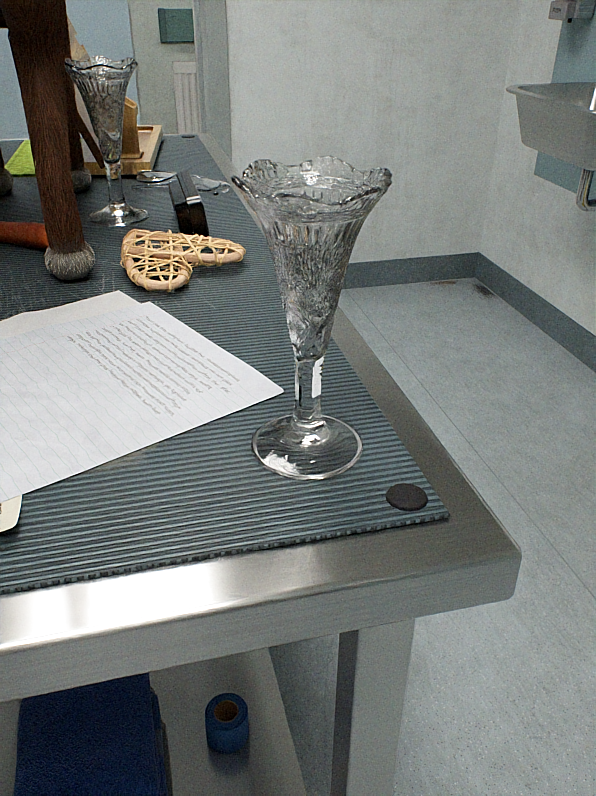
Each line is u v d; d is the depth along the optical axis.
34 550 0.387
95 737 0.861
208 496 0.428
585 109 1.643
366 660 0.475
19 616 0.353
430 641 1.399
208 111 2.455
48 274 0.731
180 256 0.717
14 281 0.714
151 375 0.548
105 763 0.826
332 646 1.385
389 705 0.507
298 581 0.375
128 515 0.412
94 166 1.048
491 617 1.452
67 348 0.583
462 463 1.903
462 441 1.992
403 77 2.566
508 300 2.813
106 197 0.976
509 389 2.243
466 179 2.826
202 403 0.515
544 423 2.076
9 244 0.807
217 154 1.225
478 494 0.440
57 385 0.533
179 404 0.513
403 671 0.491
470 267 3.028
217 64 2.386
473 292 2.916
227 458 0.461
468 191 2.854
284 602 0.369
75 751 0.845
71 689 0.920
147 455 0.463
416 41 2.515
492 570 0.398
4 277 0.723
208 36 2.338
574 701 1.291
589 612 1.468
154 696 0.945
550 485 1.827
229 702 0.969
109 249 0.798
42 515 0.412
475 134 2.742
